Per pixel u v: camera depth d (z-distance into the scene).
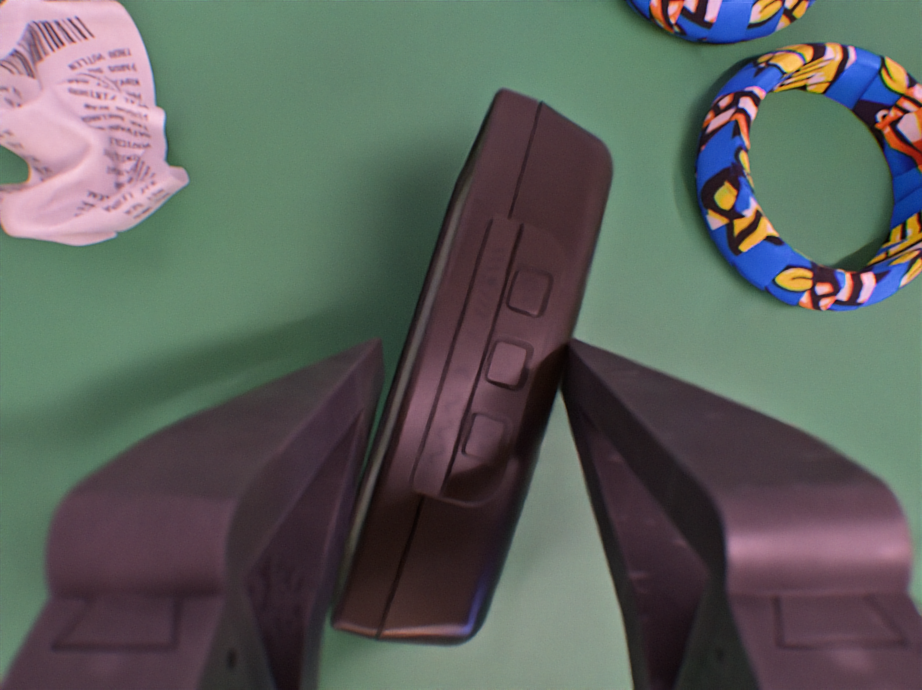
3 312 0.181
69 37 0.182
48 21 0.175
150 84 0.189
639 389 0.107
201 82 0.194
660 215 0.212
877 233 0.224
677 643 0.101
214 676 0.069
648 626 0.101
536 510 0.198
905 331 0.222
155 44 0.193
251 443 0.089
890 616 0.069
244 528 0.077
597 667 0.196
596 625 0.197
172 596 0.073
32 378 0.180
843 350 0.218
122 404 0.183
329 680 0.185
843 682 0.063
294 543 0.112
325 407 0.106
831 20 0.229
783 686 0.063
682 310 0.211
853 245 0.222
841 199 0.223
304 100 0.198
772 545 0.070
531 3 0.212
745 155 0.195
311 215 0.196
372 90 0.202
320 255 0.195
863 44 0.230
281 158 0.196
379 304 0.196
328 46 0.201
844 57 0.204
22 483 0.177
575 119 0.211
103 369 0.183
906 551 0.070
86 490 0.075
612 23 0.216
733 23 0.205
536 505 0.198
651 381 0.110
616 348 0.206
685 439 0.087
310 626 0.104
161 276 0.188
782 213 0.219
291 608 0.104
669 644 0.101
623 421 0.102
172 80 0.193
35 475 0.178
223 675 0.072
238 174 0.193
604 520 0.117
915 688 0.063
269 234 0.193
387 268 0.198
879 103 0.217
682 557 0.108
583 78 0.213
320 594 0.108
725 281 0.214
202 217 0.191
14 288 0.181
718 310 0.212
